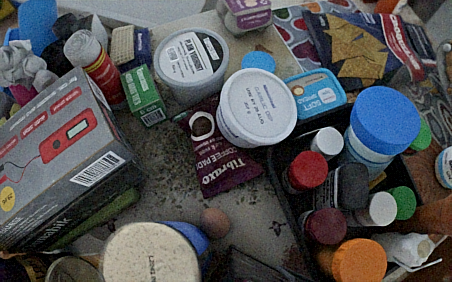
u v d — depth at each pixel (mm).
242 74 334
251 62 369
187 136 420
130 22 634
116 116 431
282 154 407
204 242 290
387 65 445
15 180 205
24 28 340
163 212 376
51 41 370
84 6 661
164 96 446
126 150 257
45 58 312
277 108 339
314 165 300
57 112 232
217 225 327
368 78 444
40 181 206
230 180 378
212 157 353
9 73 263
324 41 482
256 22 456
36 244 269
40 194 205
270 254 357
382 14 484
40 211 227
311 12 511
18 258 227
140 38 445
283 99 348
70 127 227
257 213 379
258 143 314
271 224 373
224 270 258
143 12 626
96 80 331
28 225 230
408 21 546
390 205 263
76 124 228
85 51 277
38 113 232
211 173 363
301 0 545
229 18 447
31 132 224
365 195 268
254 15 440
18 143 219
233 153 365
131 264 196
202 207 381
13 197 199
